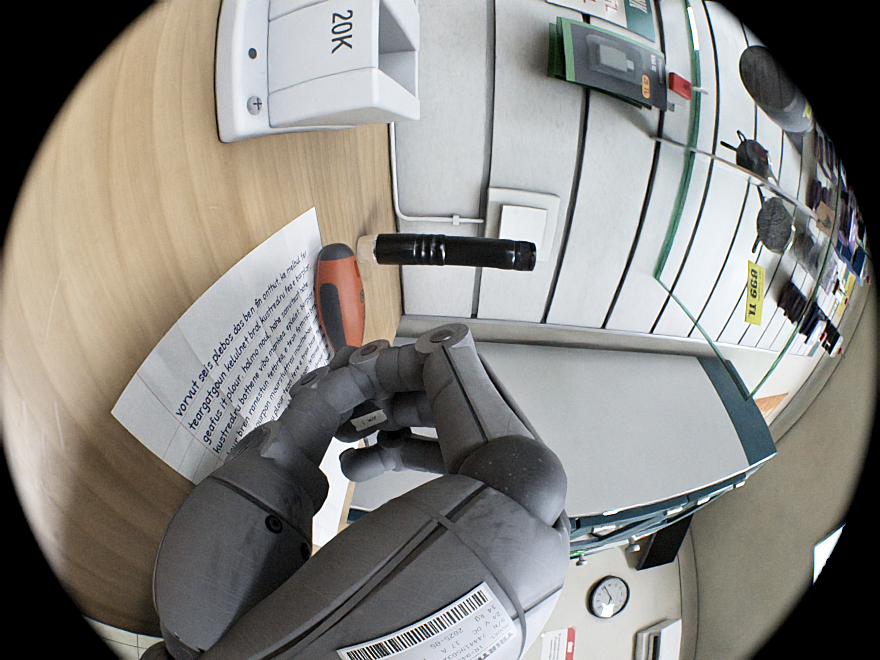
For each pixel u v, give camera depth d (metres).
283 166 0.088
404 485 0.255
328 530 0.149
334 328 0.133
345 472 0.097
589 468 0.259
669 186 0.212
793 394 0.460
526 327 0.406
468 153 0.237
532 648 0.824
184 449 0.053
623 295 0.325
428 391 0.066
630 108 0.165
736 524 0.690
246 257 0.079
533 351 0.401
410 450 0.101
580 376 0.362
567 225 0.284
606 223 0.265
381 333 0.281
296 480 0.057
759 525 0.491
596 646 0.728
